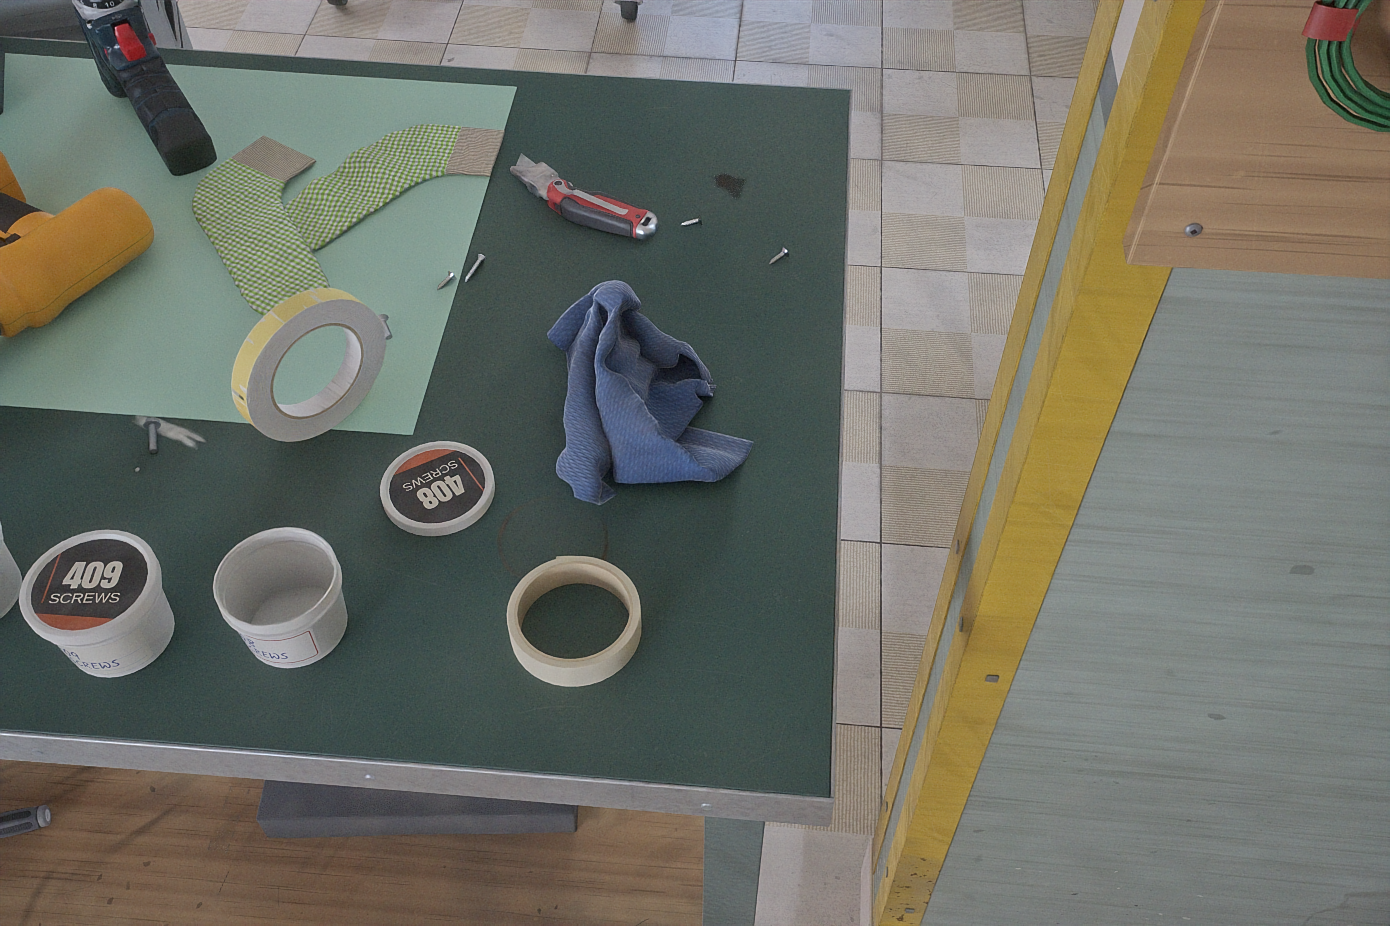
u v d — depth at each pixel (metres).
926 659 1.159
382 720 0.841
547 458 0.982
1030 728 1.036
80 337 1.058
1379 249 0.612
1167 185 0.594
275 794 1.401
